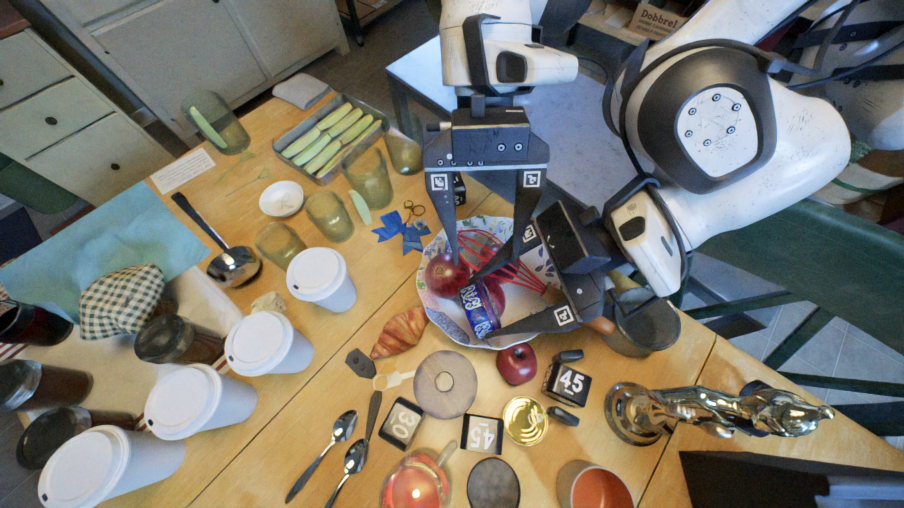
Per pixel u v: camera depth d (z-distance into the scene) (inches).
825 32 18.21
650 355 21.94
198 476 19.15
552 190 31.42
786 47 85.45
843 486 11.15
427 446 19.70
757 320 24.33
